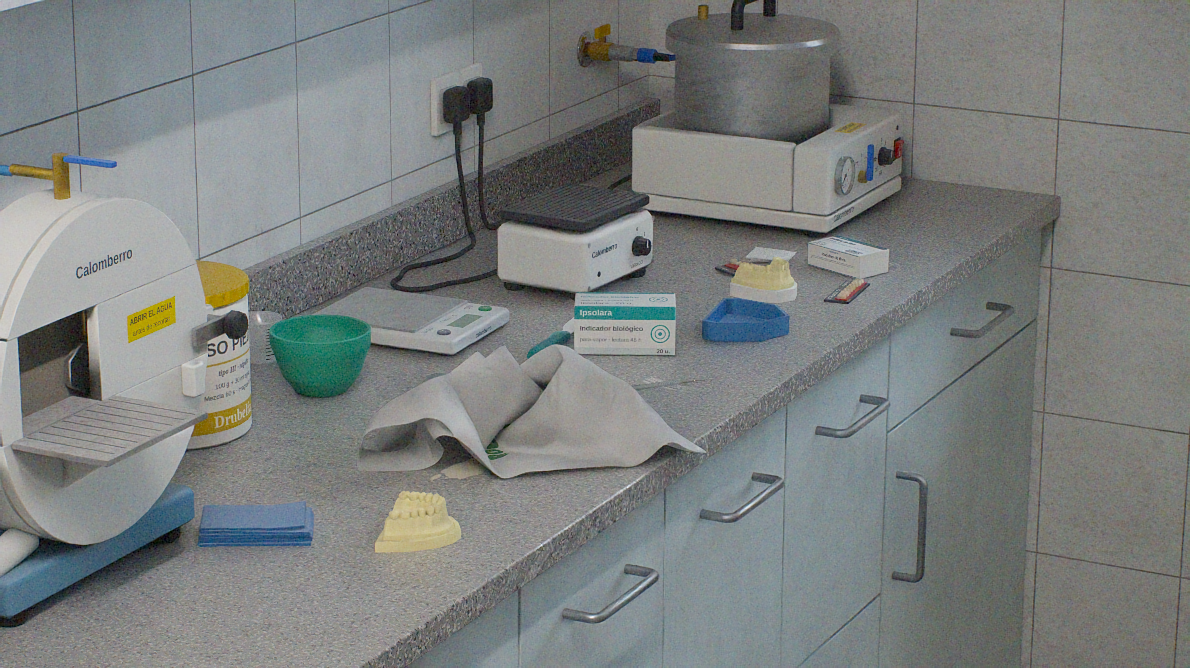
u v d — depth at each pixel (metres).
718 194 3.658
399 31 3.449
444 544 2.601
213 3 3.097
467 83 3.590
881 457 3.427
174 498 2.591
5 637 2.397
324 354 2.964
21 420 2.355
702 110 3.673
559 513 2.682
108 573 2.535
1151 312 3.822
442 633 2.461
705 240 3.609
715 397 3.012
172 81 3.049
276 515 2.626
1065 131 3.812
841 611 3.378
